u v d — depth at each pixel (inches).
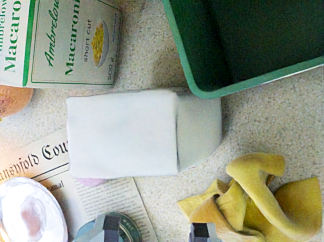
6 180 22.62
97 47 17.39
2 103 19.05
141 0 19.00
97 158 11.94
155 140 11.10
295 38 16.35
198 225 8.27
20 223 23.17
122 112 11.36
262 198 15.10
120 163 11.61
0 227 23.58
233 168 15.44
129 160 11.47
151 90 11.00
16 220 23.28
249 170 15.11
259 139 17.52
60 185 21.79
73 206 21.59
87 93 20.65
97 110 11.66
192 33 12.10
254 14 16.90
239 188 15.45
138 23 19.18
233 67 17.50
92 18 16.52
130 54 19.50
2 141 23.30
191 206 18.88
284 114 17.00
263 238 17.62
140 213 20.05
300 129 16.79
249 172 15.09
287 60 16.57
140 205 20.00
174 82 18.78
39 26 13.04
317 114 16.46
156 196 19.72
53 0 13.54
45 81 13.99
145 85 19.36
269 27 16.72
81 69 16.36
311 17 16.00
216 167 18.40
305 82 16.52
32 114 22.19
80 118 12.02
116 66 19.73
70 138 12.20
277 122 17.15
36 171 22.36
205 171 18.63
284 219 15.49
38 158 22.20
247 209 17.55
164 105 10.85
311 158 16.72
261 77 9.71
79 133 12.08
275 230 17.49
